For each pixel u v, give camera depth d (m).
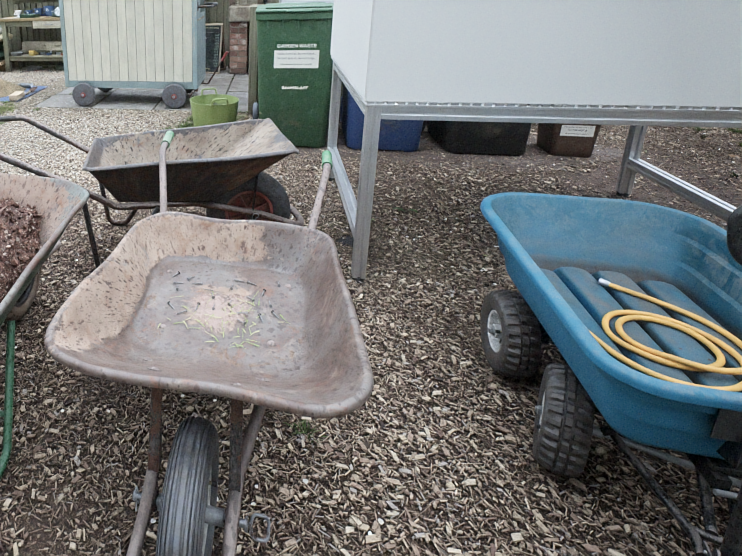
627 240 1.642
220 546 1.182
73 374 1.721
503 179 3.129
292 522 1.222
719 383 1.142
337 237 2.517
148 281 1.658
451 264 2.269
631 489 1.260
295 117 3.764
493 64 1.799
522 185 3.012
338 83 3.045
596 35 1.699
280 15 3.549
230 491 1.081
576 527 1.195
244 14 6.496
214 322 1.457
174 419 1.521
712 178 2.996
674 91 1.687
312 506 1.269
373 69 1.903
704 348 1.274
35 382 1.703
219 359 1.318
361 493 1.281
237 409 1.072
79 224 2.774
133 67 5.192
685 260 1.533
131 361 1.218
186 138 2.596
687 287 1.501
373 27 1.865
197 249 1.793
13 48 8.264
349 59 2.334
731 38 1.612
